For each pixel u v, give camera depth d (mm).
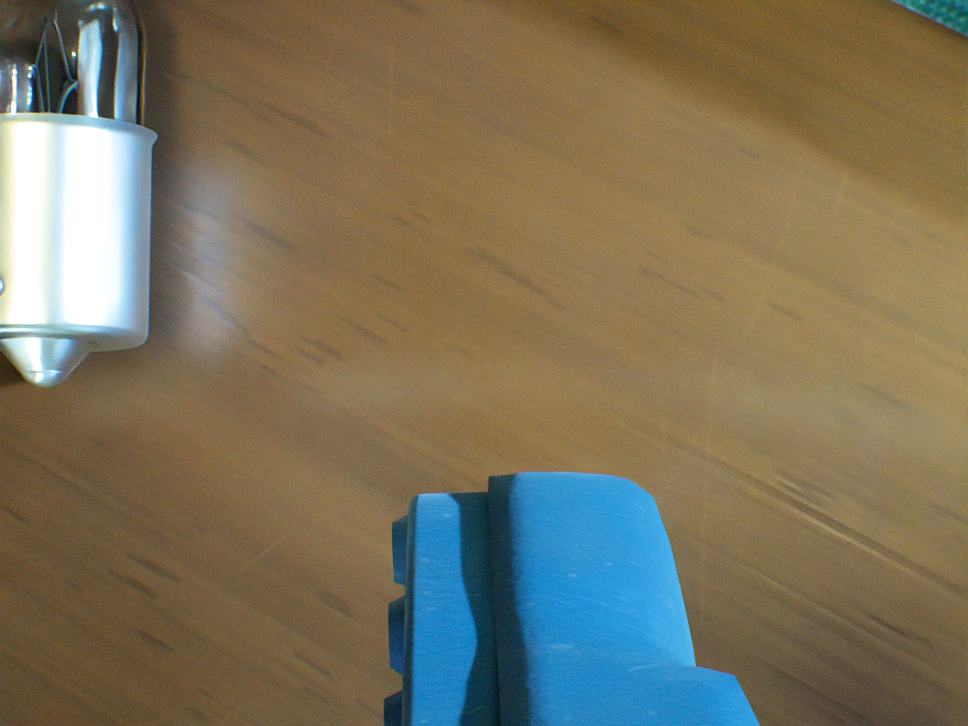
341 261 195
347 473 194
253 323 198
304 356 196
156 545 199
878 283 181
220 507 197
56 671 201
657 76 188
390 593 192
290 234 197
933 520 179
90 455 201
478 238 192
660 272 187
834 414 182
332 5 197
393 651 97
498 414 190
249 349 197
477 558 98
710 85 187
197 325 199
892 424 180
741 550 183
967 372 179
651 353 186
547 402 189
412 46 195
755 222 185
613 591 94
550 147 190
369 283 194
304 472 195
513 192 191
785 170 184
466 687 88
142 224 193
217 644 196
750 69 186
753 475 183
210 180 200
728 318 185
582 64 190
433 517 103
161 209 201
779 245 184
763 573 182
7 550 203
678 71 187
